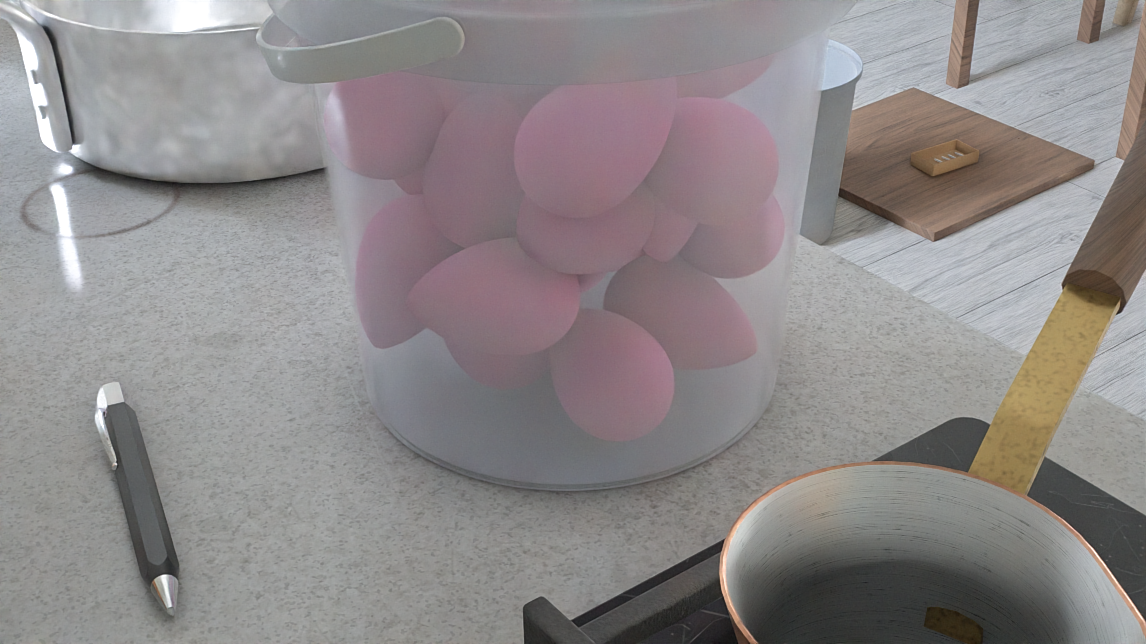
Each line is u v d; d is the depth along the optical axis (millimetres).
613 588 486
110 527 515
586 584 487
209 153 714
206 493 529
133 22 851
